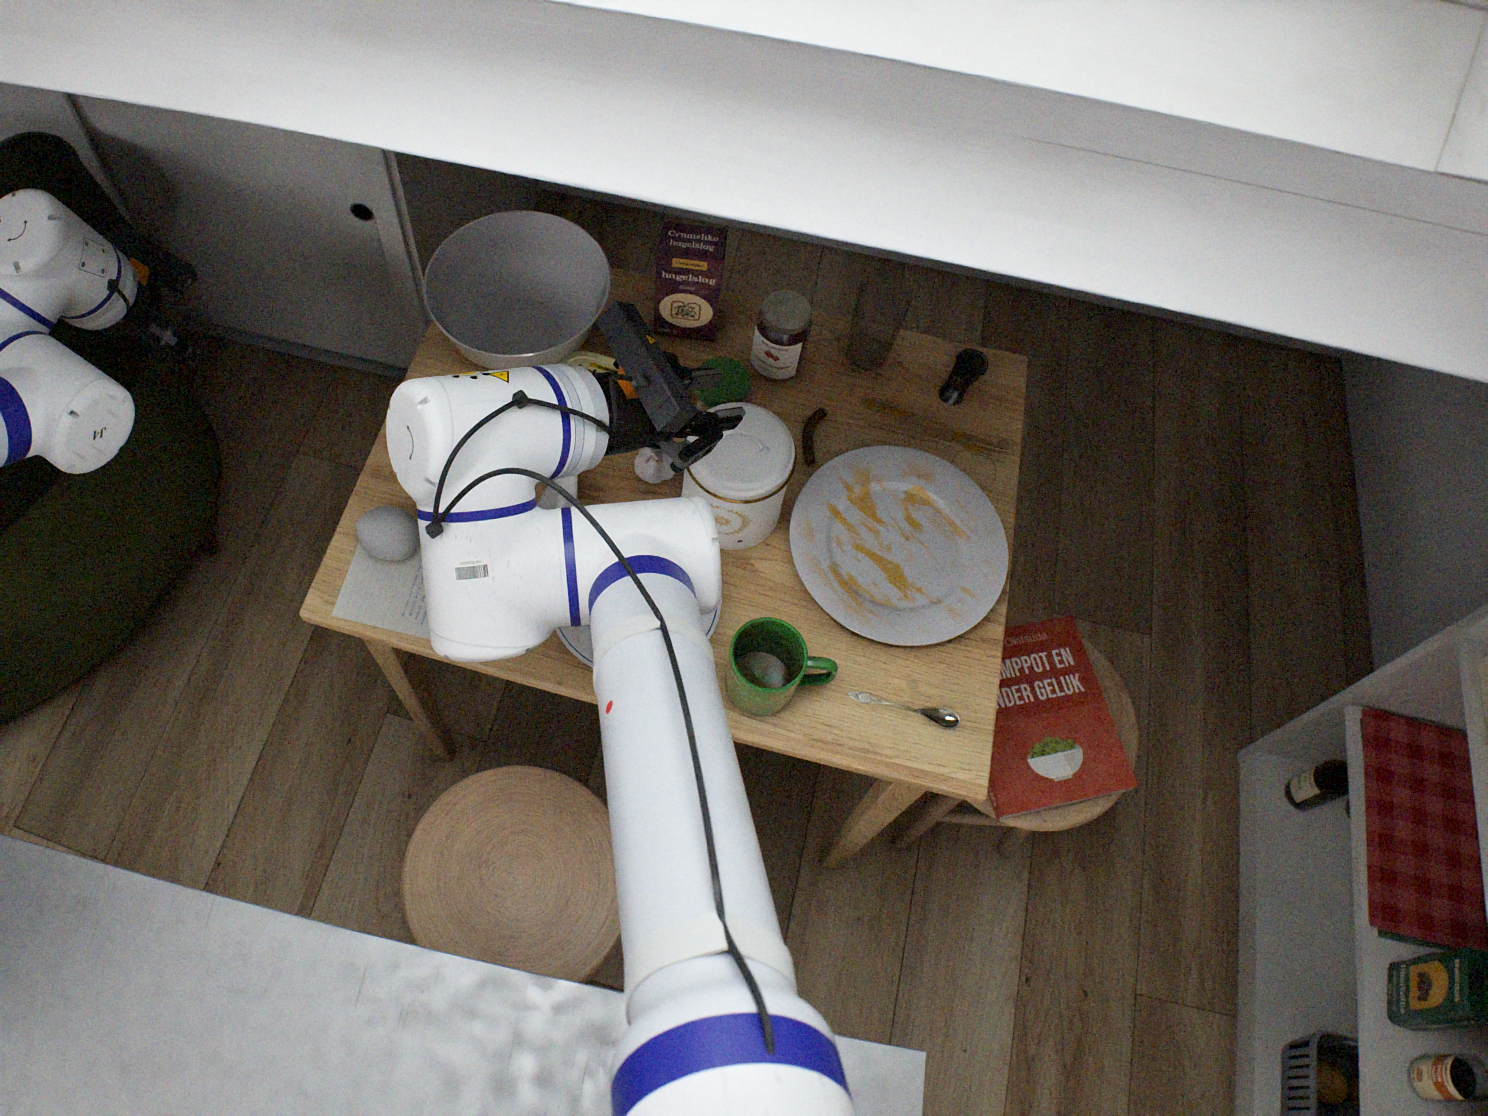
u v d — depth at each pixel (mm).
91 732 1921
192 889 1235
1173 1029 1617
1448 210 566
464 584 864
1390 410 2075
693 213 2562
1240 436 2220
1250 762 1807
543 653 1220
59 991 1170
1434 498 1861
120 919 1215
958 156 625
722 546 1283
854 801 1837
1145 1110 1555
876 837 1802
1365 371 2207
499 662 1215
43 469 1416
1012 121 612
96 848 1807
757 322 1469
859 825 1481
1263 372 2308
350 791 1862
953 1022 1639
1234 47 495
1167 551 2079
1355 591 2019
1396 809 1456
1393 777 1481
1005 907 1732
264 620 2040
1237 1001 1634
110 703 1951
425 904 1347
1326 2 479
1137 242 613
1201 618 2000
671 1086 446
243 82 710
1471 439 1786
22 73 746
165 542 1836
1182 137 592
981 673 1195
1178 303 617
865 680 1194
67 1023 1152
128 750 1903
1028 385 2301
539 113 673
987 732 1158
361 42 684
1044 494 2156
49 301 1081
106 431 1032
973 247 637
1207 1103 1556
